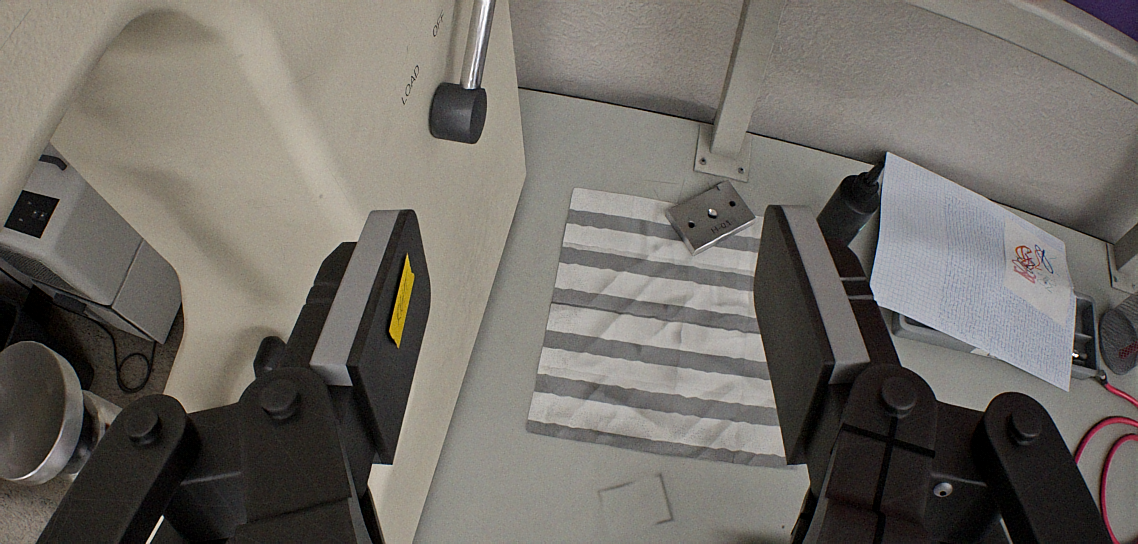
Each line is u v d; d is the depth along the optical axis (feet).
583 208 2.236
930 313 1.841
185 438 0.258
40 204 3.863
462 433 1.966
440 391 1.711
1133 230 1.758
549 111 2.422
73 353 4.982
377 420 0.307
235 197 1.001
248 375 1.530
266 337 1.457
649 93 2.456
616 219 2.205
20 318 4.212
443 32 1.167
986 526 0.217
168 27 0.602
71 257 3.960
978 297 1.833
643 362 1.995
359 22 0.851
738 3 1.927
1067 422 1.683
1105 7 0.502
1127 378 1.686
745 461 1.829
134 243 4.598
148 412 0.259
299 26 0.713
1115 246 1.891
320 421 0.256
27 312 5.341
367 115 0.949
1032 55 1.554
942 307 1.844
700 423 1.896
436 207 1.359
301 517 0.206
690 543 1.754
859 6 1.742
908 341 1.912
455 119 1.177
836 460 0.213
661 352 2.001
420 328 0.388
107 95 0.810
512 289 2.143
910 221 2.025
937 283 1.878
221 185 0.975
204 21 0.587
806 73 2.083
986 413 0.213
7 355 0.779
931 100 1.940
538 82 2.593
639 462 1.873
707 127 2.318
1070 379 1.744
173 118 0.822
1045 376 1.680
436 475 1.920
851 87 2.054
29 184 3.962
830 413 0.254
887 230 1.998
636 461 1.875
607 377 1.986
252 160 0.872
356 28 0.847
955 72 1.784
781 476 1.799
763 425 1.868
